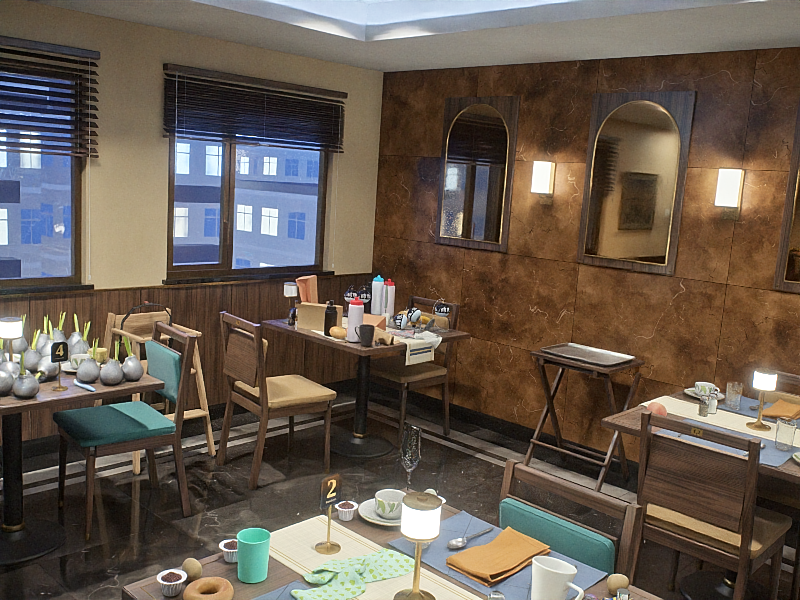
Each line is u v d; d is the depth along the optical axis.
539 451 4.970
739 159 4.081
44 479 4.048
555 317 4.923
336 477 1.902
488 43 4.324
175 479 4.158
